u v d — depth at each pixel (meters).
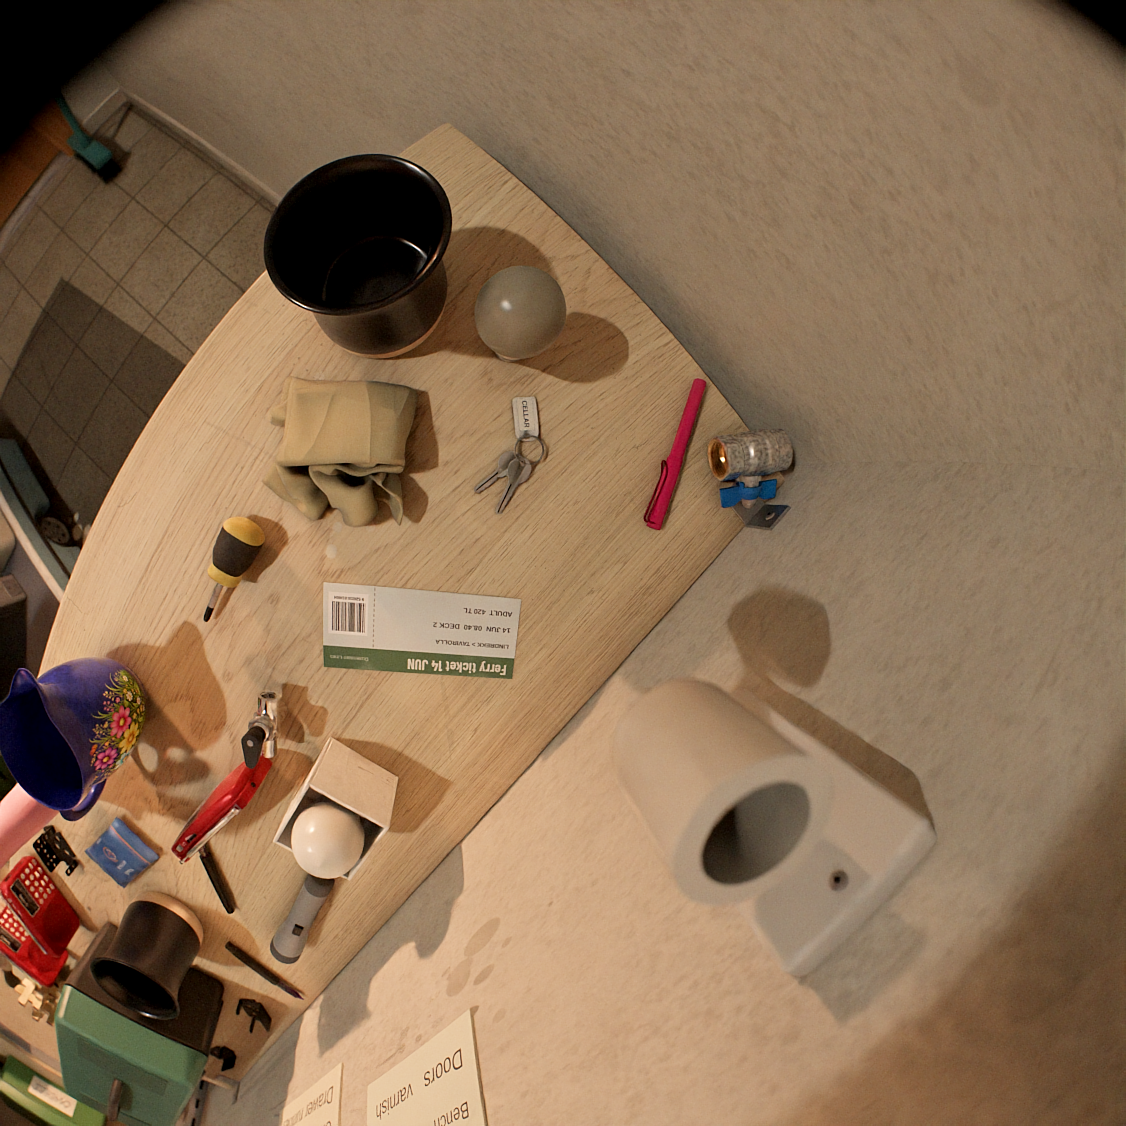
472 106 0.220
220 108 0.309
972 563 0.211
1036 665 0.156
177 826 0.332
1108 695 0.123
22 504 0.548
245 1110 0.389
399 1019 0.313
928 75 0.072
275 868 0.381
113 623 0.265
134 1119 0.245
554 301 0.224
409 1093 0.239
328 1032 0.378
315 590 0.323
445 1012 0.283
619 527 0.386
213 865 0.349
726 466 0.385
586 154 0.229
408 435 0.310
